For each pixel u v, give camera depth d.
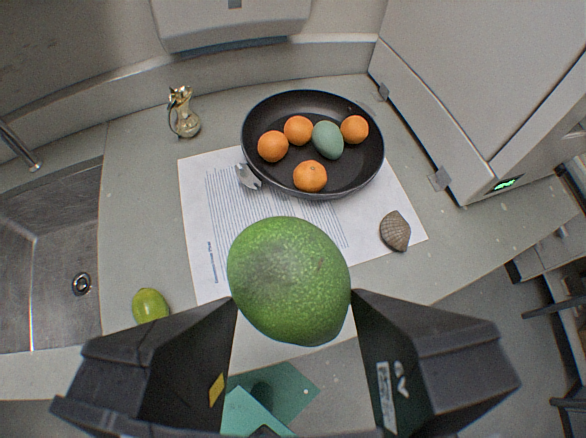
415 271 0.438
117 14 0.385
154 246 0.423
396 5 0.464
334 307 0.121
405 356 0.062
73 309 0.560
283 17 0.418
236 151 0.524
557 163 0.489
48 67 0.399
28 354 0.301
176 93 0.443
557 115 0.244
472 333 0.056
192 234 0.438
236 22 0.401
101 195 0.458
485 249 0.467
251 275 0.113
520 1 0.223
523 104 0.290
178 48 0.431
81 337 0.531
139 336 0.068
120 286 0.385
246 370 0.350
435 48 0.418
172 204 0.462
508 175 0.375
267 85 0.631
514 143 0.329
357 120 0.501
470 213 0.503
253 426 0.360
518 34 0.252
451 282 0.432
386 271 0.435
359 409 1.045
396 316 0.080
